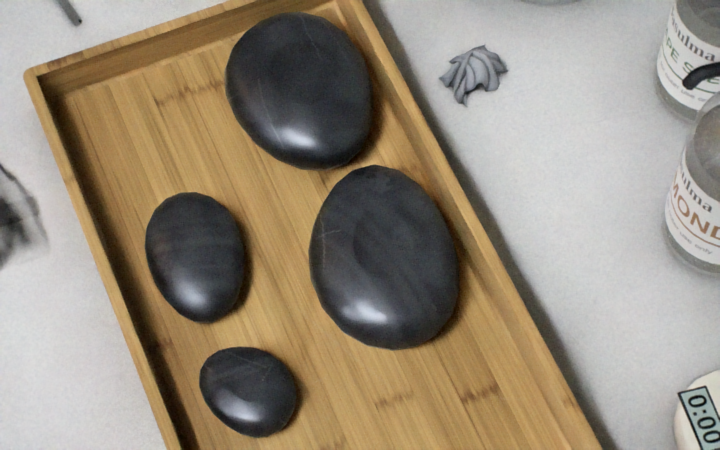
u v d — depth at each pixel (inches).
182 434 30.54
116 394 31.33
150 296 32.08
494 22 35.90
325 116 32.74
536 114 34.61
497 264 31.17
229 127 34.16
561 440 30.39
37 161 34.13
